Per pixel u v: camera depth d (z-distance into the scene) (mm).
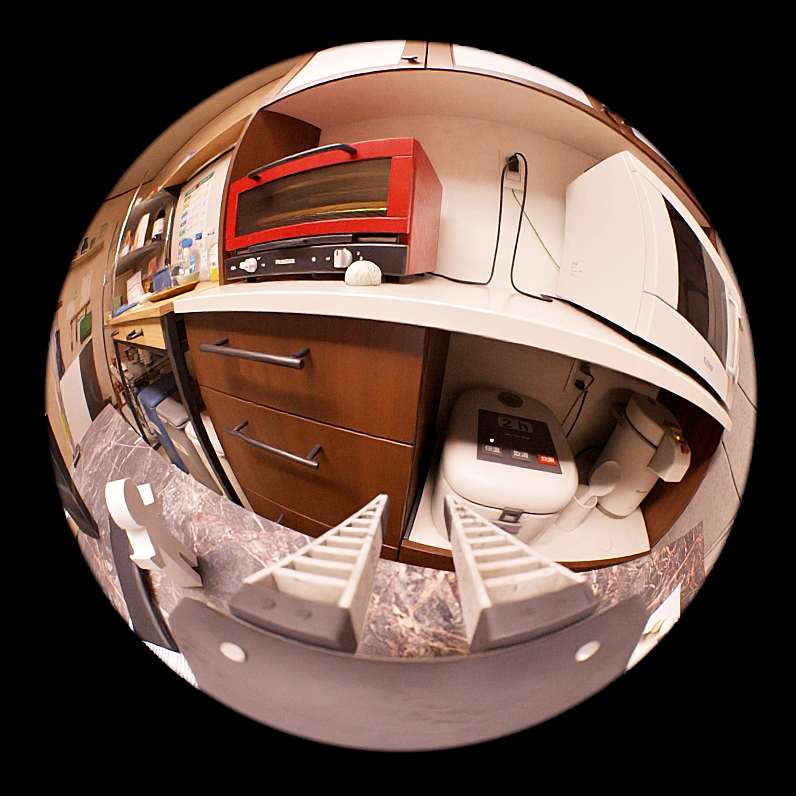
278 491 496
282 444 401
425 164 264
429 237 393
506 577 57
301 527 560
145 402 717
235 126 246
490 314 201
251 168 307
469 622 53
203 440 466
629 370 179
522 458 370
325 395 320
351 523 101
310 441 374
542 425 457
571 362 587
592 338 181
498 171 407
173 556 96
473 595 54
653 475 363
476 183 442
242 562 148
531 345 203
